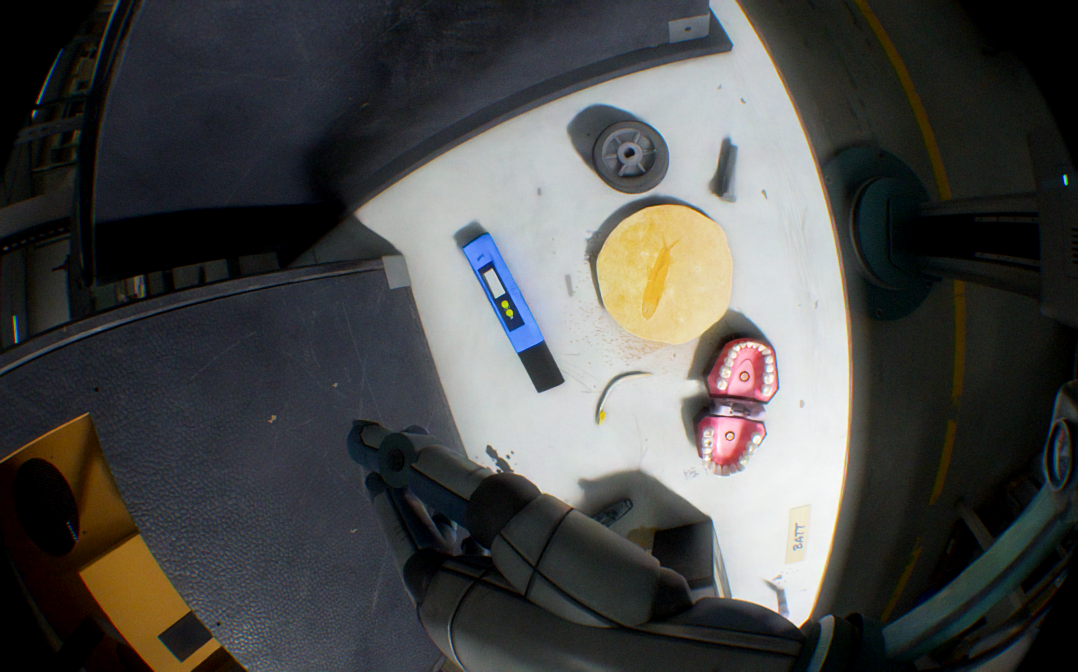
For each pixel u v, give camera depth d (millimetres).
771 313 254
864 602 970
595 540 73
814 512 277
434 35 153
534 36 180
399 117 241
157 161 115
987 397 581
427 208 337
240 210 257
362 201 353
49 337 51
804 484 276
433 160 320
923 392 741
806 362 251
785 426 271
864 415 862
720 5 179
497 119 276
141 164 104
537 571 68
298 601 175
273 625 149
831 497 266
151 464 112
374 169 322
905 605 861
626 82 238
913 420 776
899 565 867
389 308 332
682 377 296
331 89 166
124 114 58
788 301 245
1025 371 433
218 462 157
